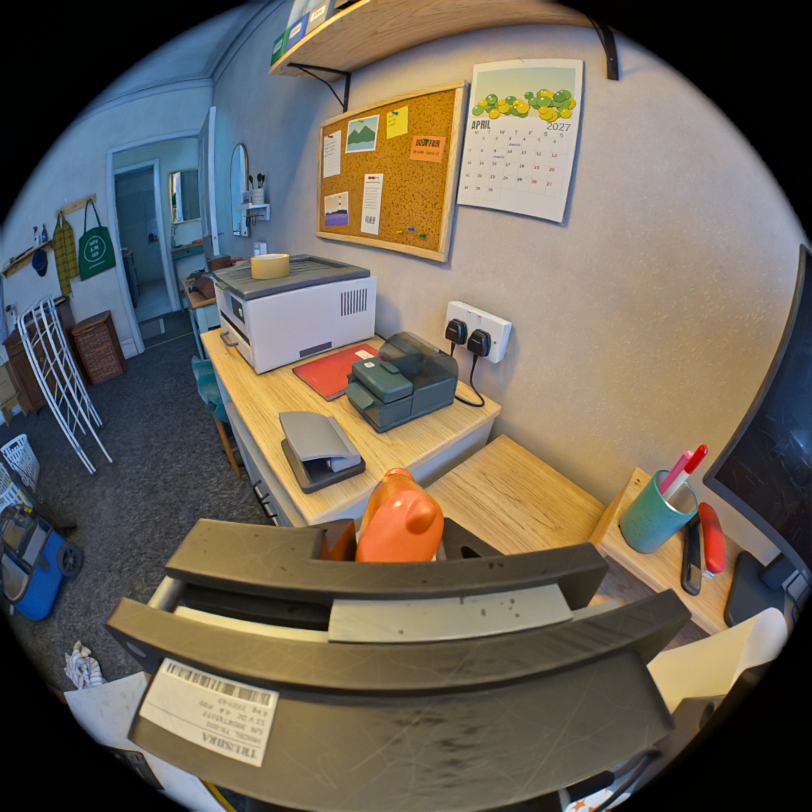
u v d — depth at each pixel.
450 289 0.646
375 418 0.517
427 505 0.081
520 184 0.414
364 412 0.550
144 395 1.828
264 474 0.768
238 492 1.314
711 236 0.230
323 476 0.426
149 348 2.433
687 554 0.273
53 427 1.411
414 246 0.654
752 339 0.234
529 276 0.495
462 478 0.544
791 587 0.169
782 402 0.150
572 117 0.283
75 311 1.652
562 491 0.529
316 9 0.220
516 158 0.392
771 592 0.176
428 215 0.585
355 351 0.738
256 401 0.575
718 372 0.295
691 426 0.354
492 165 0.430
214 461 1.441
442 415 0.586
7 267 0.757
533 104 0.311
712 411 0.318
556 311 0.483
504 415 0.668
